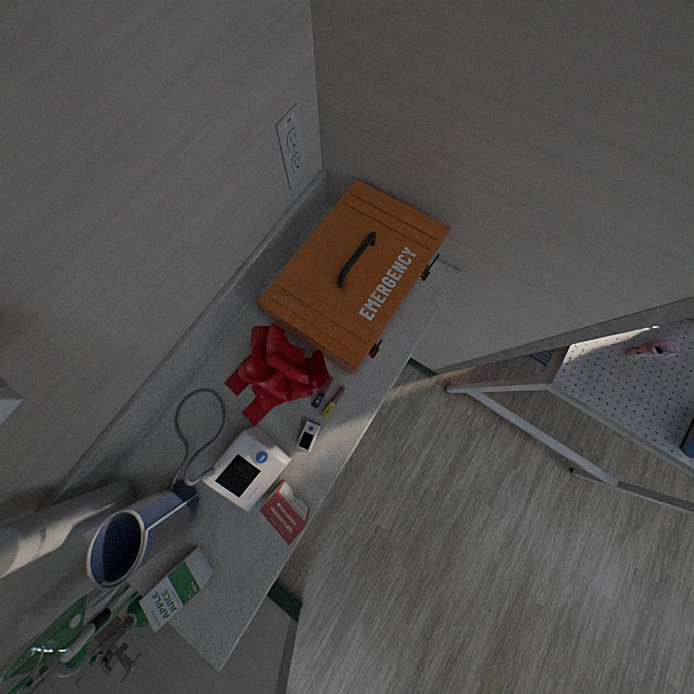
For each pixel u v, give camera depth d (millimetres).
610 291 394
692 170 245
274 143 379
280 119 363
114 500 408
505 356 739
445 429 1283
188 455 464
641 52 208
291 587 1135
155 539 333
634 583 1094
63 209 218
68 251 237
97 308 290
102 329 309
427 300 526
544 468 1221
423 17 262
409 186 442
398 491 1218
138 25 196
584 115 255
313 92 390
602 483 1064
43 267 228
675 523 1145
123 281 299
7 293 217
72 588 609
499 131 305
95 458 403
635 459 1217
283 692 775
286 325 433
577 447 1240
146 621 575
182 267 361
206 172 312
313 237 433
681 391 630
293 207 501
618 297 395
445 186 404
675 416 616
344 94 374
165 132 251
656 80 215
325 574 1143
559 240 373
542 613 1079
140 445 472
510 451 1246
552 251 393
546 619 1074
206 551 424
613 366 653
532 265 435
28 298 231
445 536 1164
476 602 1097
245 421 476
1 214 190
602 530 1148
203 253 380
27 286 226
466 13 244
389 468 1246
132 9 189
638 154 257
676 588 1085
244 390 491
